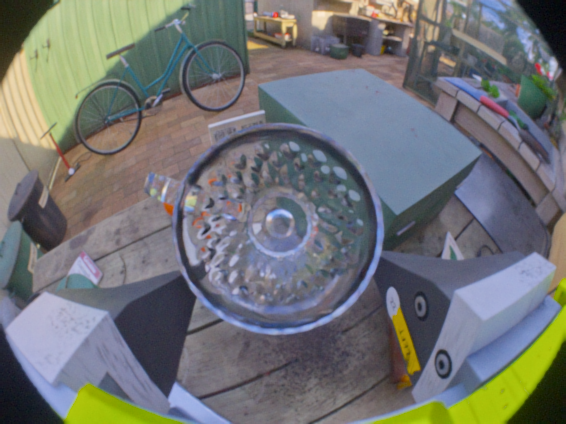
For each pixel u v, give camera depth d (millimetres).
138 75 1905
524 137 377
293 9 3102
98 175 1574
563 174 324
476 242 319
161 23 1604
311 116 271
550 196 322
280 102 294
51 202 1056
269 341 249
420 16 1655
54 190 1494
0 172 627
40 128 1353
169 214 341
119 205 1367
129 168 1596
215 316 266
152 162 1623
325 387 211
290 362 232
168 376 53
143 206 373
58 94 1357
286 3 3145
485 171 432
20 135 946
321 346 244
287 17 2957
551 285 169
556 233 254
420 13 1637
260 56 3135
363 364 226
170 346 60
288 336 253
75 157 1786
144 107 1614
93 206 1362
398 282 65
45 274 266
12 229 571
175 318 69
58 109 1467
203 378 215
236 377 219
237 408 193
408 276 58
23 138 1008
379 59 3311
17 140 882
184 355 231
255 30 3876
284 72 2636
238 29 2096
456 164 226
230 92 2294
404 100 317
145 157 1667
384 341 242
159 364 51
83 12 888
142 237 336
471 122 568
